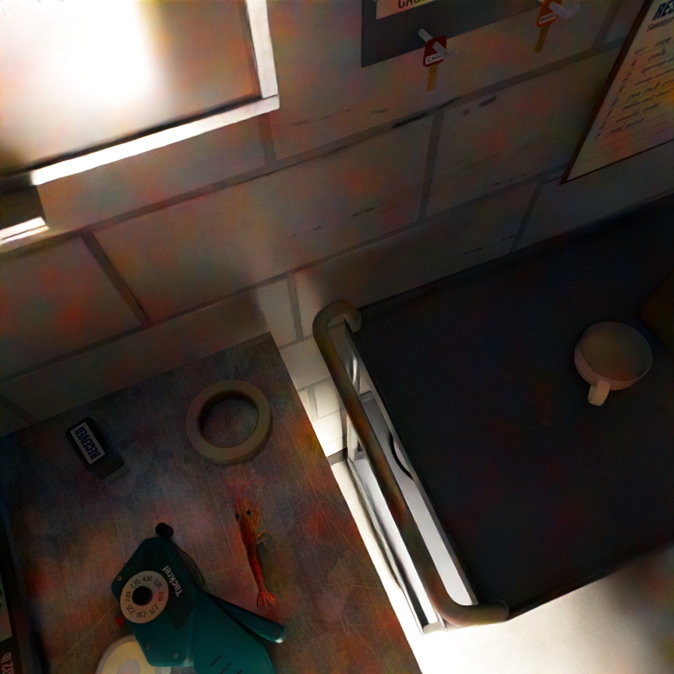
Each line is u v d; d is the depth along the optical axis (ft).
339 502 2.508
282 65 1.771
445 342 2.962
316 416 4.352
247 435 2.655
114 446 2.509
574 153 2.670
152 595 2.212
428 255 3.060
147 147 1.731
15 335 2.252
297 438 2.642
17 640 2.212
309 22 1.696
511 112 2.402
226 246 2.325
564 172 2.780
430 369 2.894
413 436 2.737
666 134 2.867
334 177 2.259
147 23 1.464
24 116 1.529
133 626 2.188
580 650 4.843
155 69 1.566
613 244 3.215
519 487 2.620
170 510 2.511
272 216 2.292
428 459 2.685
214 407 2.721
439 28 1.881
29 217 1.595
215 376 2.795
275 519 2.482
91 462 2.352
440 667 4.800
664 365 2.878
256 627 2.201
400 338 2.978
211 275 2.435
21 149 1.597
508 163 2.687
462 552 2.500
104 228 2.004
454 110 2.248
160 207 2.030
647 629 4.909
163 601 2.206
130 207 1.968
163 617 2.198
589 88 2.493
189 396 2.750
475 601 2.383
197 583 2.376
